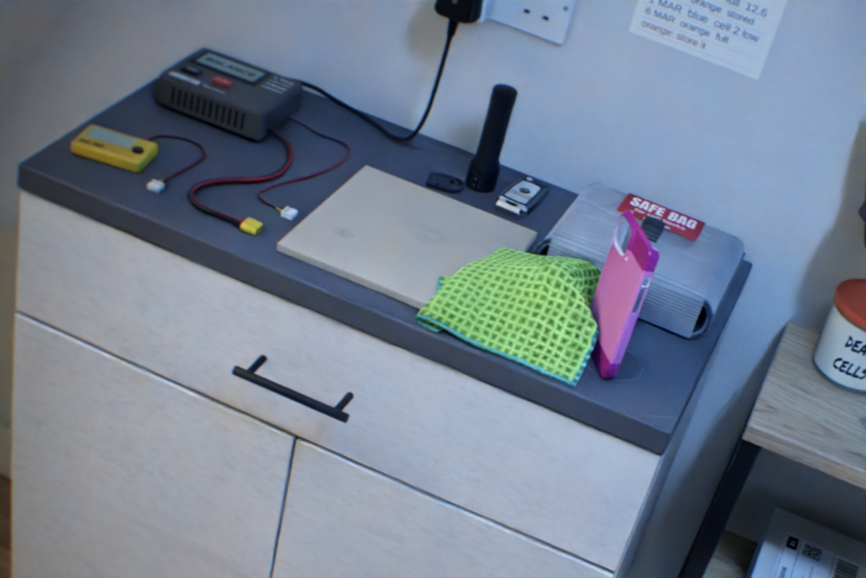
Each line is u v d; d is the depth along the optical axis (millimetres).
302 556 1517
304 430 1421
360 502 1448
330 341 1352
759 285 1602
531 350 1305
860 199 1509
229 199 1400
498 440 1349
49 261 1416
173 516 1552
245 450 1462
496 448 1355
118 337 1439
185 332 1405
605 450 1316
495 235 1454
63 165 1374
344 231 1388
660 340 1393
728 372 1674
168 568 1601
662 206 1508
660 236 1460
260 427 1439
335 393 1383
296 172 1473
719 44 1467
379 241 1390
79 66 1737
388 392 1361
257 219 1383
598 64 1524
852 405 1482
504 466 1363
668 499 1798
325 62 1626
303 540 1504
